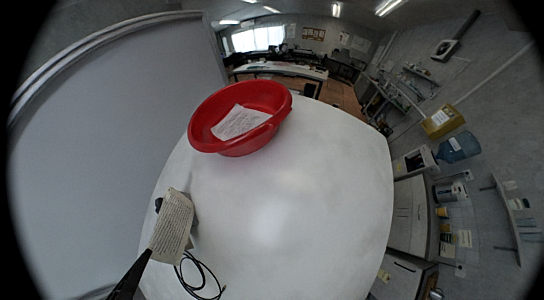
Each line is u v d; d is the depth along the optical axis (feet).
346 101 6.623
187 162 0.988
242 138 0.604
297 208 0.849
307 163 1.034
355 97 7.398
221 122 1.254
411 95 1.929
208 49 0.716
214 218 0.747
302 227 0.771
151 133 0.580
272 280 0.494
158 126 0.666
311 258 0.619
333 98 6.545
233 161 1.020
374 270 0.415
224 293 0.325
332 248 0.654
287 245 0.691
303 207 0.853
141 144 0.455
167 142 0.916
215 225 0.716
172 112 0.827
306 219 0.804
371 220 0.741
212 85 1.344
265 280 0.489
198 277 0.356
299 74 2.882
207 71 1.027
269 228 0.761
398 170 2.420
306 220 0.800
